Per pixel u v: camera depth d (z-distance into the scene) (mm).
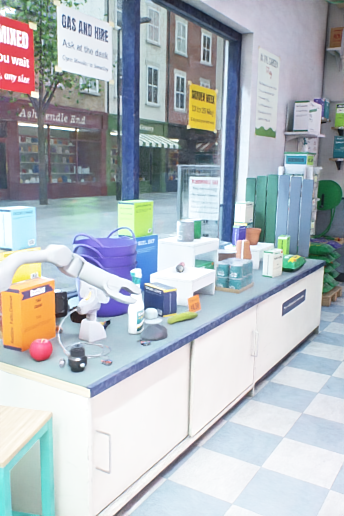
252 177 4369
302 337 3700
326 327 4277
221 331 2471
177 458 2307
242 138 4240
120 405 1844
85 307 2004
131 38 2934
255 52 4132
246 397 2941
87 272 1717
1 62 2212
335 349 3758
